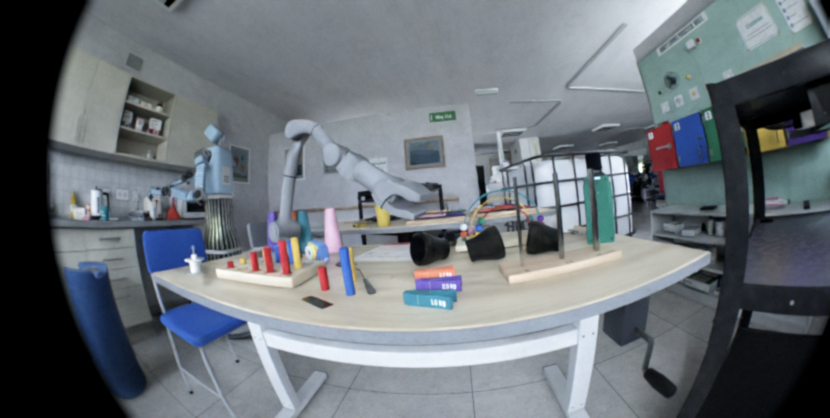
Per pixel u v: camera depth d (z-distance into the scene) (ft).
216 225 3.694
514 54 8.337
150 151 3.010
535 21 6.335
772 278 0.436
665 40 4.021
